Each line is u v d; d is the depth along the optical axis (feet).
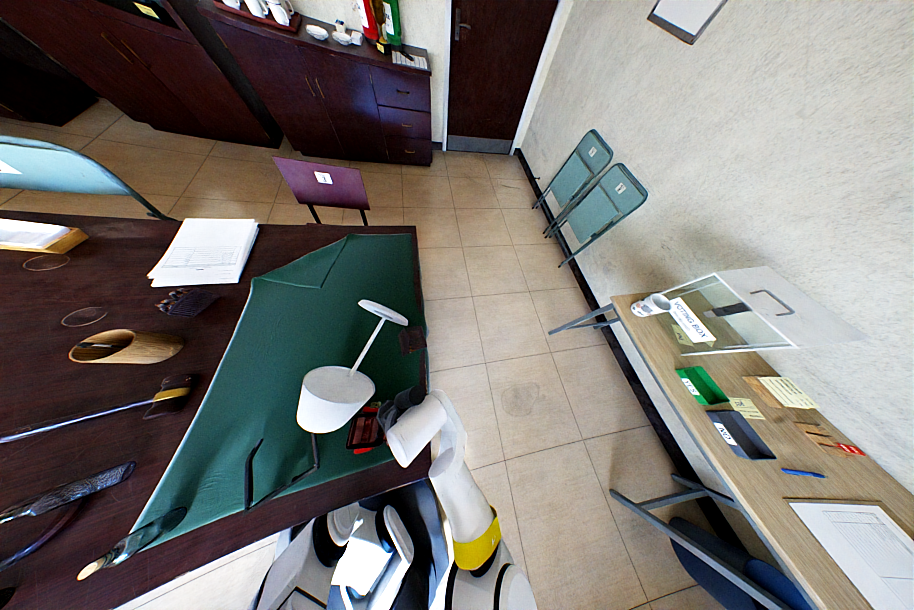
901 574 2.395
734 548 3.582
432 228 6.836
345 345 2.449
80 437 1.917
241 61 5.495
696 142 3.857
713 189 3.672
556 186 6.832
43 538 1.681
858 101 2.789
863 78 2.783
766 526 2.352
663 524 3.356
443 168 8.537
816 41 3.019
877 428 2.834
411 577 2.684
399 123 6.828
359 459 1.997
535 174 8.579
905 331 2.641
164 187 5.970
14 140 2.952
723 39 3.657
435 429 1.196
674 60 4.176
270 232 3.037
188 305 2.317
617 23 5.193
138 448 1.904
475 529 1.063
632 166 4.837
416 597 2.612
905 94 2.628
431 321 5.266
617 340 5.477
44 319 2.256
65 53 5.650
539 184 8.349
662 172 4.307
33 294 2.343
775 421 2.886
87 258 2.550
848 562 2.351
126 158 6.213
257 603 1.860
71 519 1.731
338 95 6.092
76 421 1.899
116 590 1.636
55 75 6.453
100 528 1.732
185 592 3.134
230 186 6.338
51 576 1.655
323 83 5.869
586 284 6.312
